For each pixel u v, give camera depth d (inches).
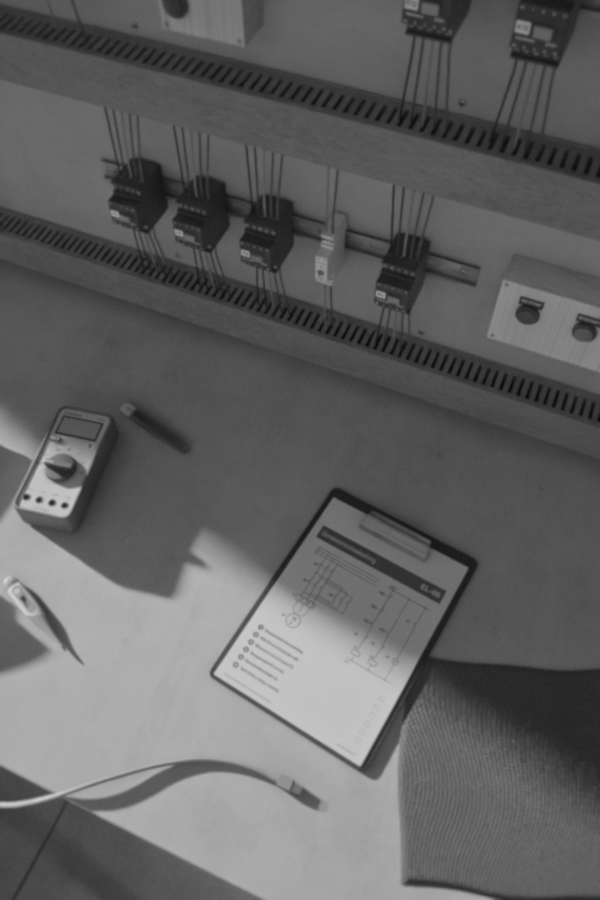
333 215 38.79
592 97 30.72
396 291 39.11
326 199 38.33
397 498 44.81
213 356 50.56
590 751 37.28
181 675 39.65
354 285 44.65
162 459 46.49
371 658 39.71
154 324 52.10
